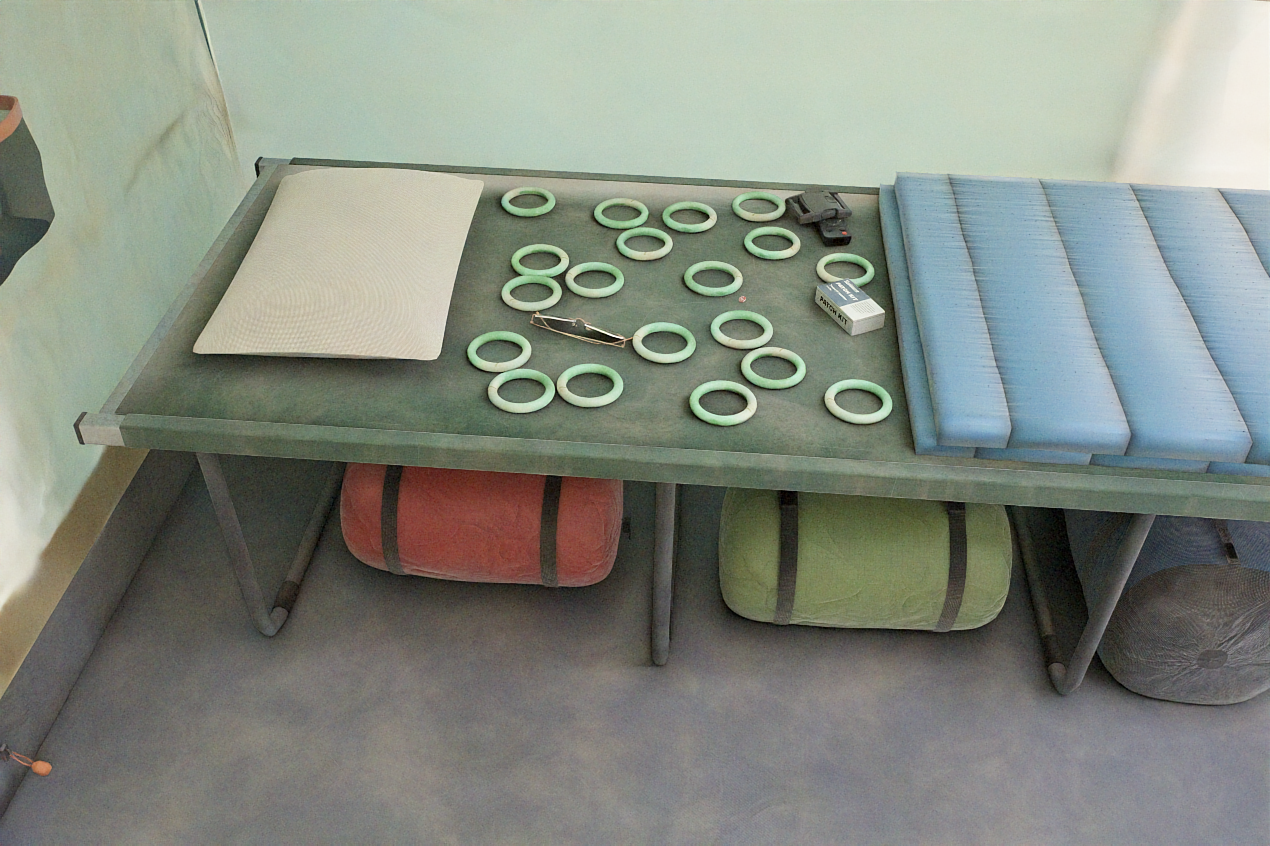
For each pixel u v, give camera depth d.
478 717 1.635
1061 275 1.619
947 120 1.944
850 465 1.390
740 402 1.483
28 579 1.532
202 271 1.693
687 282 1.677
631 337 1.579
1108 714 1.654
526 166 2.051
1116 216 1.744
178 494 1.966
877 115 1.941
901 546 1.643
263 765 1.571
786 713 1.648
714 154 2.005
